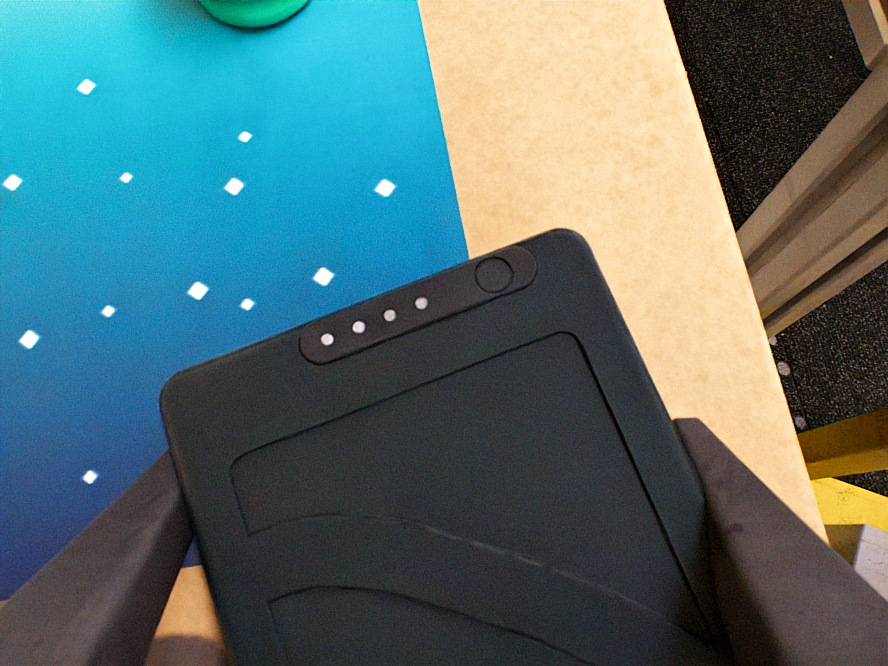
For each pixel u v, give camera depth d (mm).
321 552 91
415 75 136
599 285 97
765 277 285
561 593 88
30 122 138
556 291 98
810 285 294
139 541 86
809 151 236
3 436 123
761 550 80
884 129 205
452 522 92
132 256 130
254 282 127
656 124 132
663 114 132
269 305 126
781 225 270
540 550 90
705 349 121
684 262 125
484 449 94
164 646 114
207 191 132
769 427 117
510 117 134
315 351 97
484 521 91
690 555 88
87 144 136
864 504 662
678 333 122
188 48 140
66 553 85
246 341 125
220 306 126
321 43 139
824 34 1032
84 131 137
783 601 74
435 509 92
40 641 73
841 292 936
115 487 120
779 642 70
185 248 130
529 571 89
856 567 555
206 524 92
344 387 96
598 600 87
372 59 137
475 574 89
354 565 90
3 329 128
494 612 88
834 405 901
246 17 135
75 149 136
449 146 133
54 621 76
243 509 94
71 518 119
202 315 126
